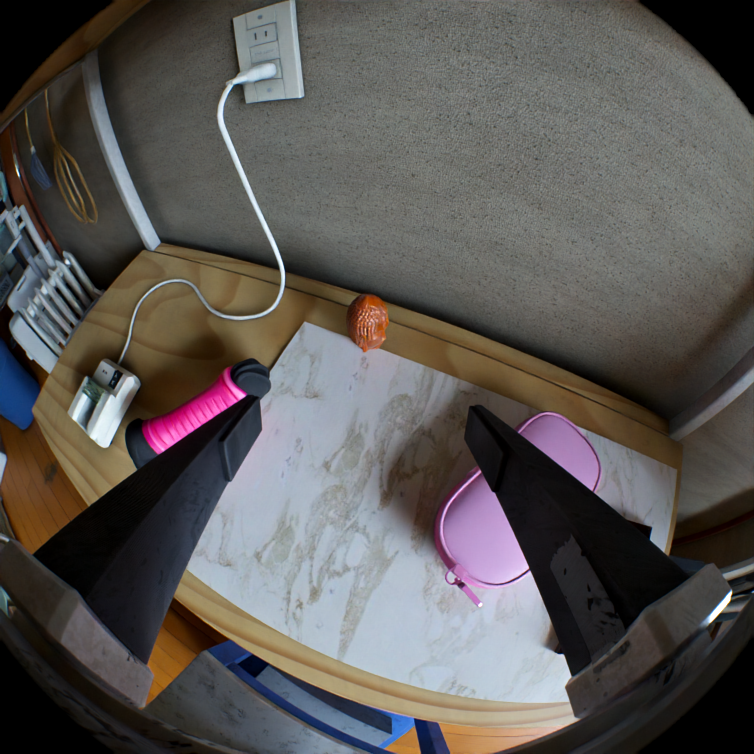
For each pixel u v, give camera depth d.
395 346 0.367
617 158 0.155
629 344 0.291
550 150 0.184
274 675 0.446
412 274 0.372
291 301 0.404
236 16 0.129
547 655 0.195
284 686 0.432
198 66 0.191
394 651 0.214
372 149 0.254
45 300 0.675
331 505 0.284
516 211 0.248
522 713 0.159
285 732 0.224
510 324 0.365
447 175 0.249
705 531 0.506
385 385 0.341
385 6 0.117
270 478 0.296
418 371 0.349
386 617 0.232
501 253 0.293
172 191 0.397
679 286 0.201
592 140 0.156
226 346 0.373
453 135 0.213
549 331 0.343
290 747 0.205
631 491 0.270
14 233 0.521
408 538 0.268
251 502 0.284
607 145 0.152
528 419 0.290
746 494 0.301
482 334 0.402
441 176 0.252
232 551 0.259
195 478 0.063
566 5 0.055
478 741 0.477
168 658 0.627
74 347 0.389
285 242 0.413
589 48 0.086
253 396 0.106
